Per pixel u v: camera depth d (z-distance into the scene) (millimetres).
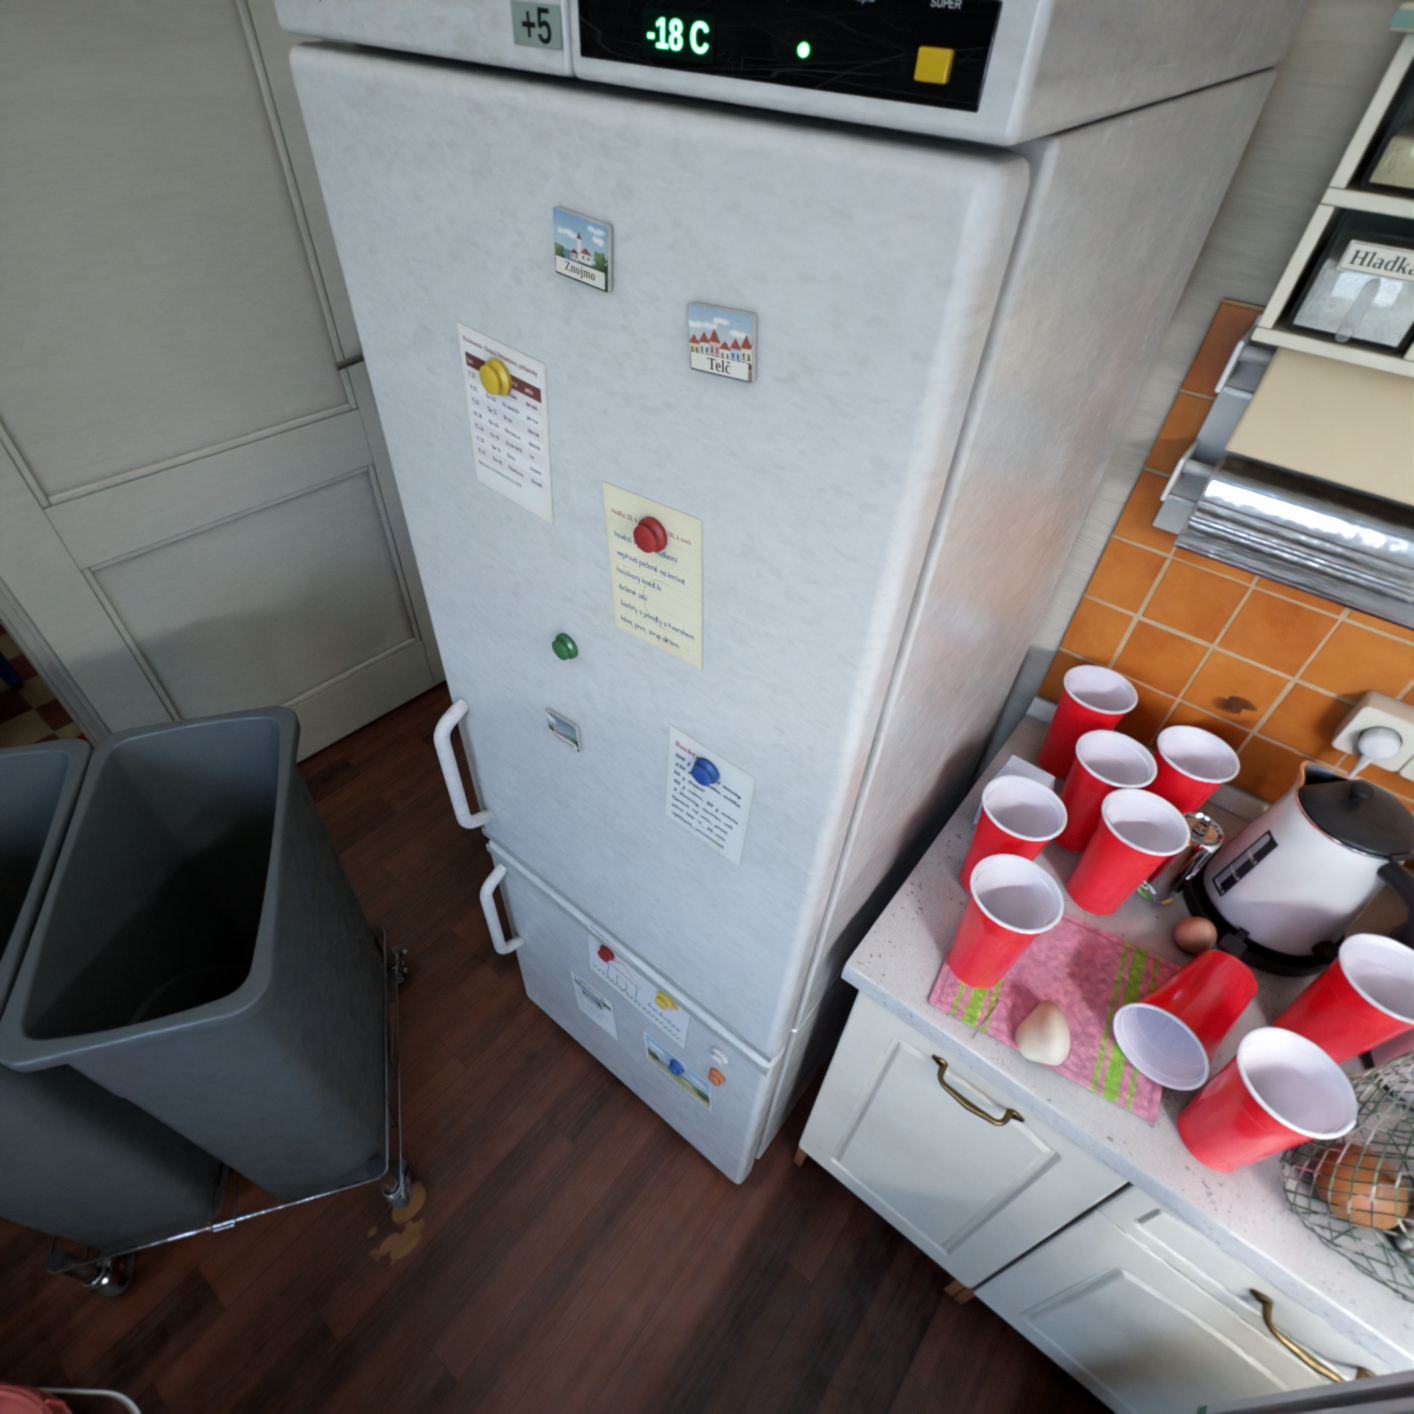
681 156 447
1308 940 933
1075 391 651
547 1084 1665
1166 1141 828
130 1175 1147
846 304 432
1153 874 1012
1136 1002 932
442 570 908
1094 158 435
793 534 544
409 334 703
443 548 878
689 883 935
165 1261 1425
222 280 1559
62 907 980
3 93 1224
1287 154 770
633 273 512
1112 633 1140
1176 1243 871
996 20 329
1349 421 781
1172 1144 826
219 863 1377
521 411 660
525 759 1048
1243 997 877
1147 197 552
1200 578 1024
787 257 439
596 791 962
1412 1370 531
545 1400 1307
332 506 1969
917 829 1128
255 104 1459
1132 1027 895
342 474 1933
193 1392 1299
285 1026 1005
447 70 531
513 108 503
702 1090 1316
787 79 393
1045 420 618
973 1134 1026
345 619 2163
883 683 602
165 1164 1206
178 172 1427
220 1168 1378
